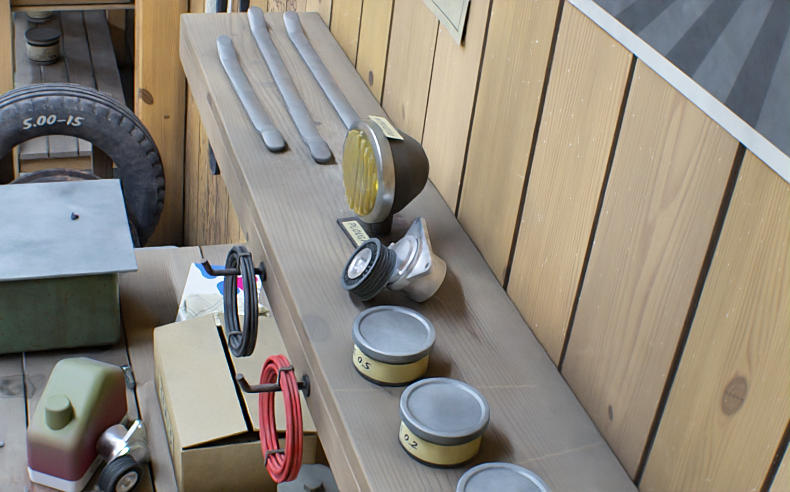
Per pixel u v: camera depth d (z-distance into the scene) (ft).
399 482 2.941
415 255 3.542
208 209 9.790
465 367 3.404
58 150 11.517
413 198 3.842
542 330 3.563
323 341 3.431
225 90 4.898
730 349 2.597
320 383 3.337
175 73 10.443
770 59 2.356
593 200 3.186
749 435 2.542
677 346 2.816
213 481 4.680
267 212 4.048
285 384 3.381
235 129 4.585
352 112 4.794
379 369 3.251
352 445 3.051
